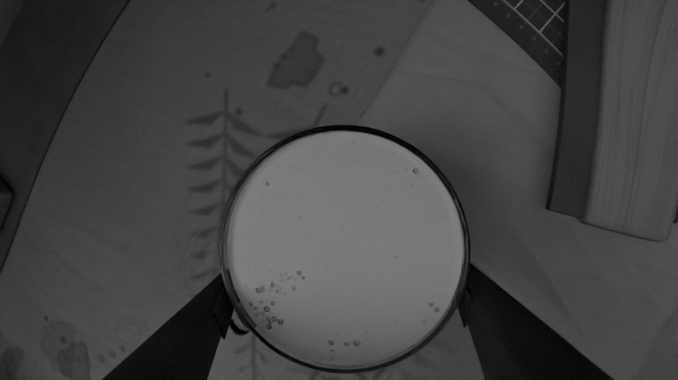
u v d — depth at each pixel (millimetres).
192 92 258
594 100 196
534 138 223
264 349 254
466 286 117
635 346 210
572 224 219
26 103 294
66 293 283
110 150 271
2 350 302
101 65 273
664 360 208
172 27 261
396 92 236
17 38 296
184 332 104
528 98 223
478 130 229
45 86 289
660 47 182
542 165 223
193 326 107
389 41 237
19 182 296
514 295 226
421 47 233
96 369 280
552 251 222
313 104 245
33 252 290
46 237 286
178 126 260
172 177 262
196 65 258
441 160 233
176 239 262
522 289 225
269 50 249
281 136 248
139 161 266
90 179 275
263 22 250
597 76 195
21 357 298
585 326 217
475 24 227
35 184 288
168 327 106
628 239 212
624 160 187
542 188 223
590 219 194
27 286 293
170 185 262
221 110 255
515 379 75
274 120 249
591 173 197
